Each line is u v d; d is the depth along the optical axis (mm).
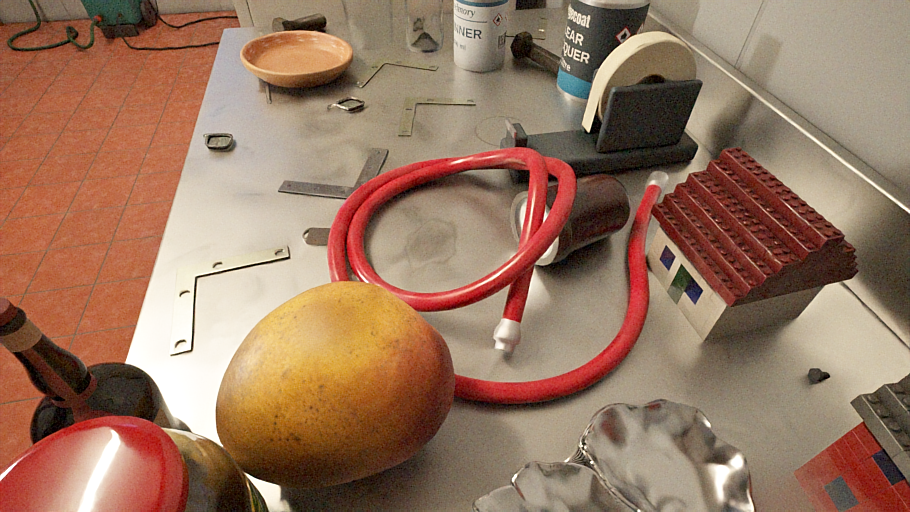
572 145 564
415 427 274
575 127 638
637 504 299
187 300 423
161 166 1992
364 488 320
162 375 375
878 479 269
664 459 331
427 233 491
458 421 353
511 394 353
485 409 360
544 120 649
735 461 318
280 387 259
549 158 479
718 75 569
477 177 558
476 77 733
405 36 835
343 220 473
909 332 401
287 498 315
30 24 2985
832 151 446
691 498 314
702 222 392
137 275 1577
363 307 281
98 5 2734
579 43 634
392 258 466
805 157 472
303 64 721
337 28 854
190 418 351
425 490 320
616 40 616
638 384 376
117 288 1538
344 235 465
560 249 422
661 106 524
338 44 756
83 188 1884
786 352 399
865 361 395
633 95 506
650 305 431
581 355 394
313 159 578
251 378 267
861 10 420
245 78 718
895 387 257
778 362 392
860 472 280
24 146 2074
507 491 300
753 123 528
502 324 381
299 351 263
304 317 275
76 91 2413
